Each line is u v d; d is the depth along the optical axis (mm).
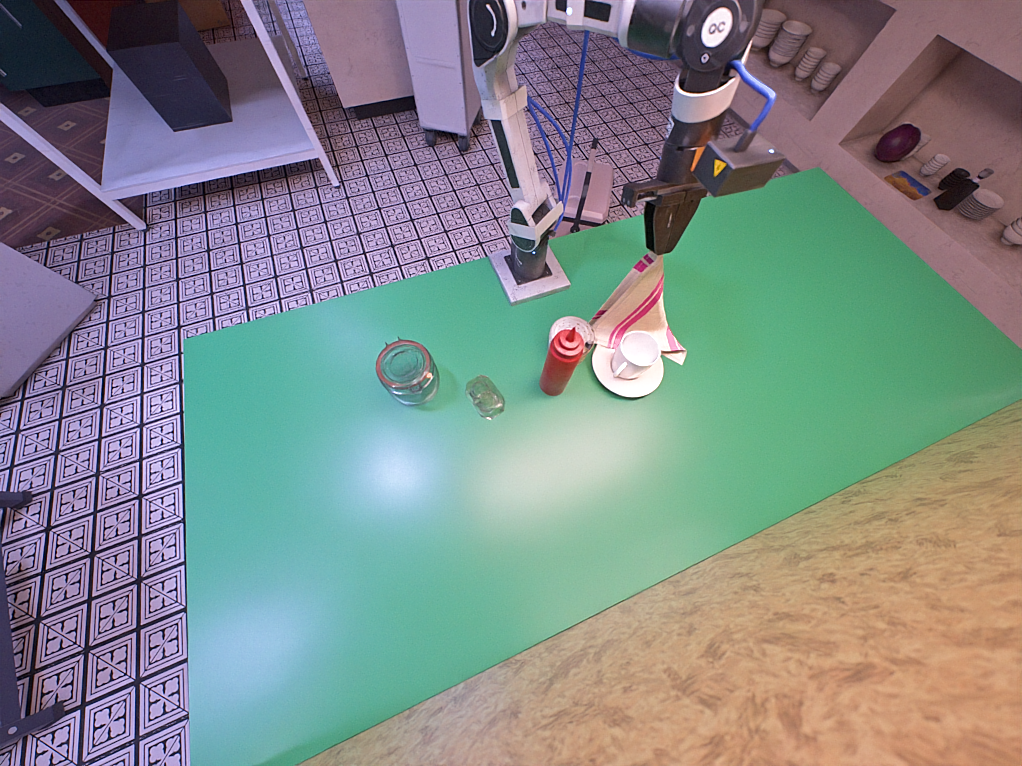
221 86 1738
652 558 536
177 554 1139
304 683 459
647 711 269
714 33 294
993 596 239
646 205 426
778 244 825
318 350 663
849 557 368
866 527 419
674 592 466
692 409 641
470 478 576
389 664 470
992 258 1510
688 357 687
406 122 2143
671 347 673
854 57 1877
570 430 616
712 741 220
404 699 456
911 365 699
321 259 1672
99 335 1460
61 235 1675
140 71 1459
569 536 545
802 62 1987
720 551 544
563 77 2422
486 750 304
